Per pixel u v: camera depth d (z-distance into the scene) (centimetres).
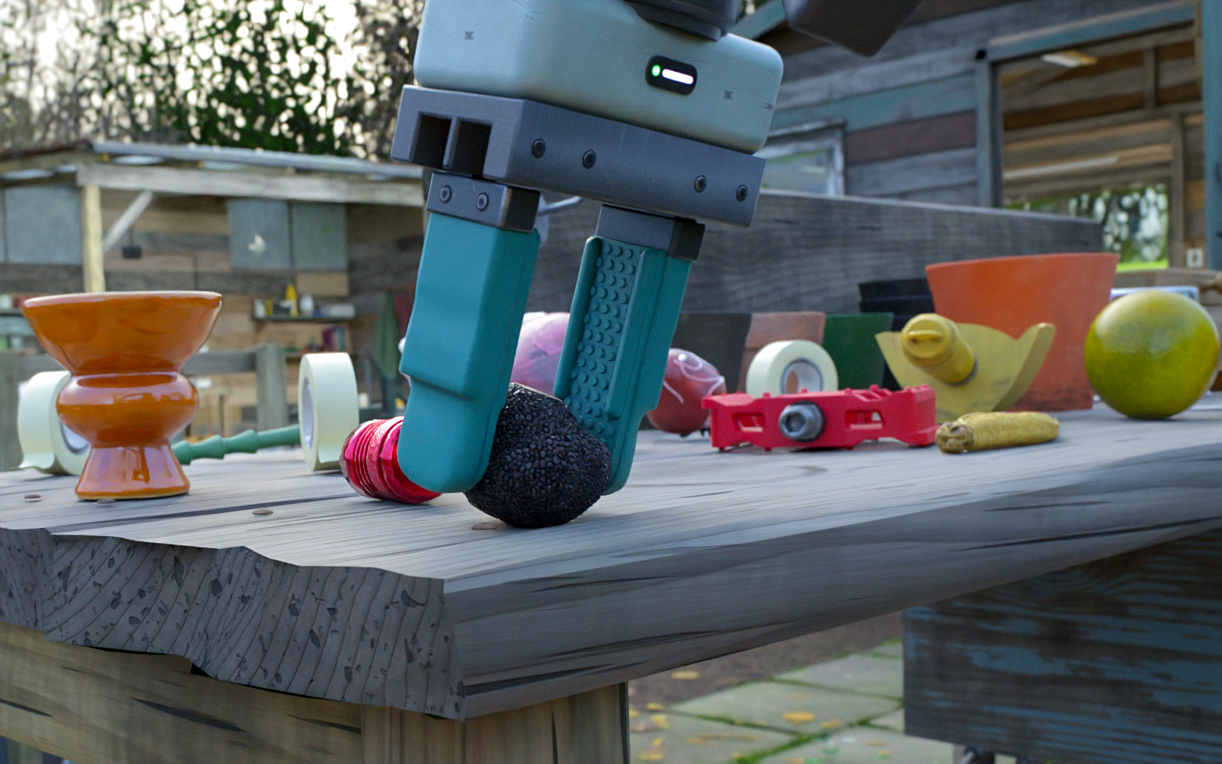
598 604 33.7
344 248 1198.0
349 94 1392.8
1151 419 81.3
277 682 36.0
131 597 41.9
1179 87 695.7
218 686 45.1
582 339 42.3
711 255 121.4
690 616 35.8
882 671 396.3
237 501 53.8
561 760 36.1
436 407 38.7
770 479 50.3
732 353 97.7
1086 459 53.0
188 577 40.2
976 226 150.0
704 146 38.2
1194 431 67.5
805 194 130.5
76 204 1043.9
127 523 48.5
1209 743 115.9
